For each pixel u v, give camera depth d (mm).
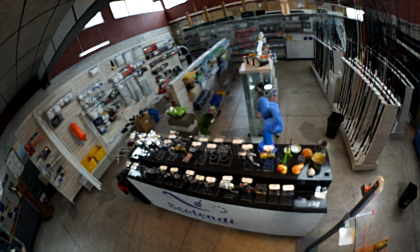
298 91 3885
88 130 3337
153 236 1930
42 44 1435
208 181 1357
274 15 5261
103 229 2109
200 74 3212
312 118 2949
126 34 5958
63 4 894
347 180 1716
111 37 5282
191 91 3026
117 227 2124
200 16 7802
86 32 4181
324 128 2636
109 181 3073
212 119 3456
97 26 4549
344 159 1990
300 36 5411
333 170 1942
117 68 4034
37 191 2696
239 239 1669
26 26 496
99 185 2938
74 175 2907
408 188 630
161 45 5404
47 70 2415
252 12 5299
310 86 3932
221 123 3670
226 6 7008
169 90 2734
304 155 1208
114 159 3679
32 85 2646
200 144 1461
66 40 1626
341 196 1592
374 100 1495
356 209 528
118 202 2559
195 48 7489
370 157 1519
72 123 2760
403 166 1145
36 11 468
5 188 1194
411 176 827
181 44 9350
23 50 876
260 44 3419
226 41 5303
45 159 2228
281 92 4059
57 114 2549
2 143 1441
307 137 2615
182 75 2854
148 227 2063
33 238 1513
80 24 1418
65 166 2708
